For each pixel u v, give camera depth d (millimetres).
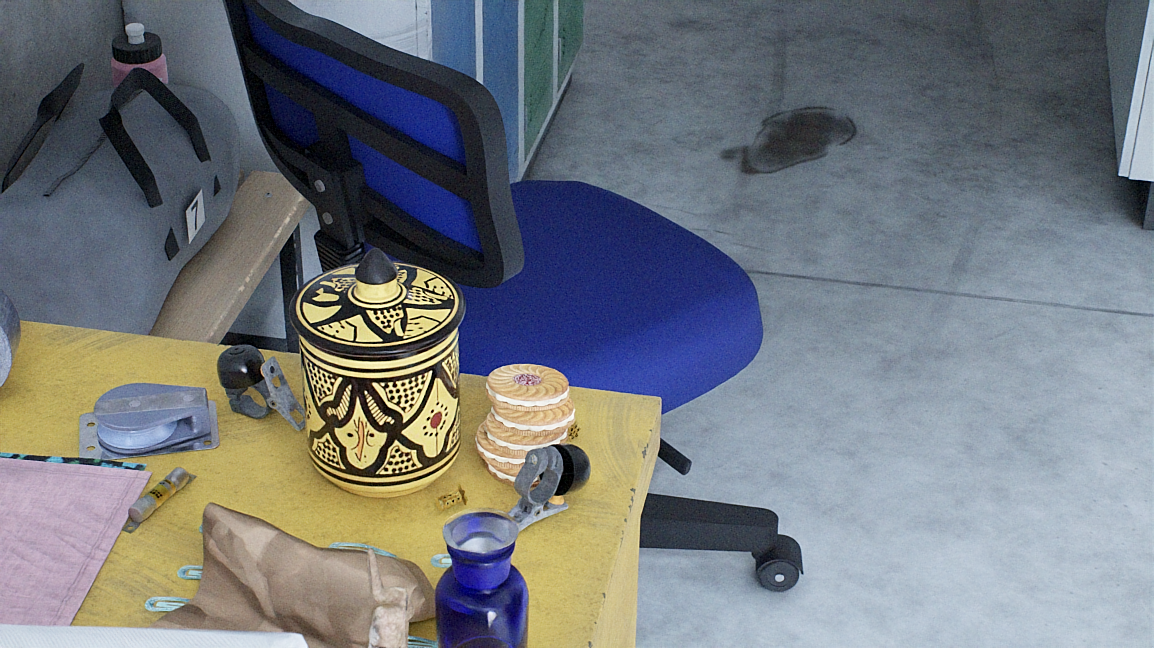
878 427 2991
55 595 1273
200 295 2448
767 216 3557
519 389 1374
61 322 2273
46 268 2236
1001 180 3688
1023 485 2869
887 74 4088
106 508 1353
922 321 3255
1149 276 3390
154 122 2411
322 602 1211
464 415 1458
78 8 2646
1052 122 3903
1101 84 4059
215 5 2753
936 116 3920
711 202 3599
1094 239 3499
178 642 796
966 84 4051
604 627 1298
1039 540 2759
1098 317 3272
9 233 2221
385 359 1296
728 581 2673
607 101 3960
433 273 1370
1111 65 3833
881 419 3009
